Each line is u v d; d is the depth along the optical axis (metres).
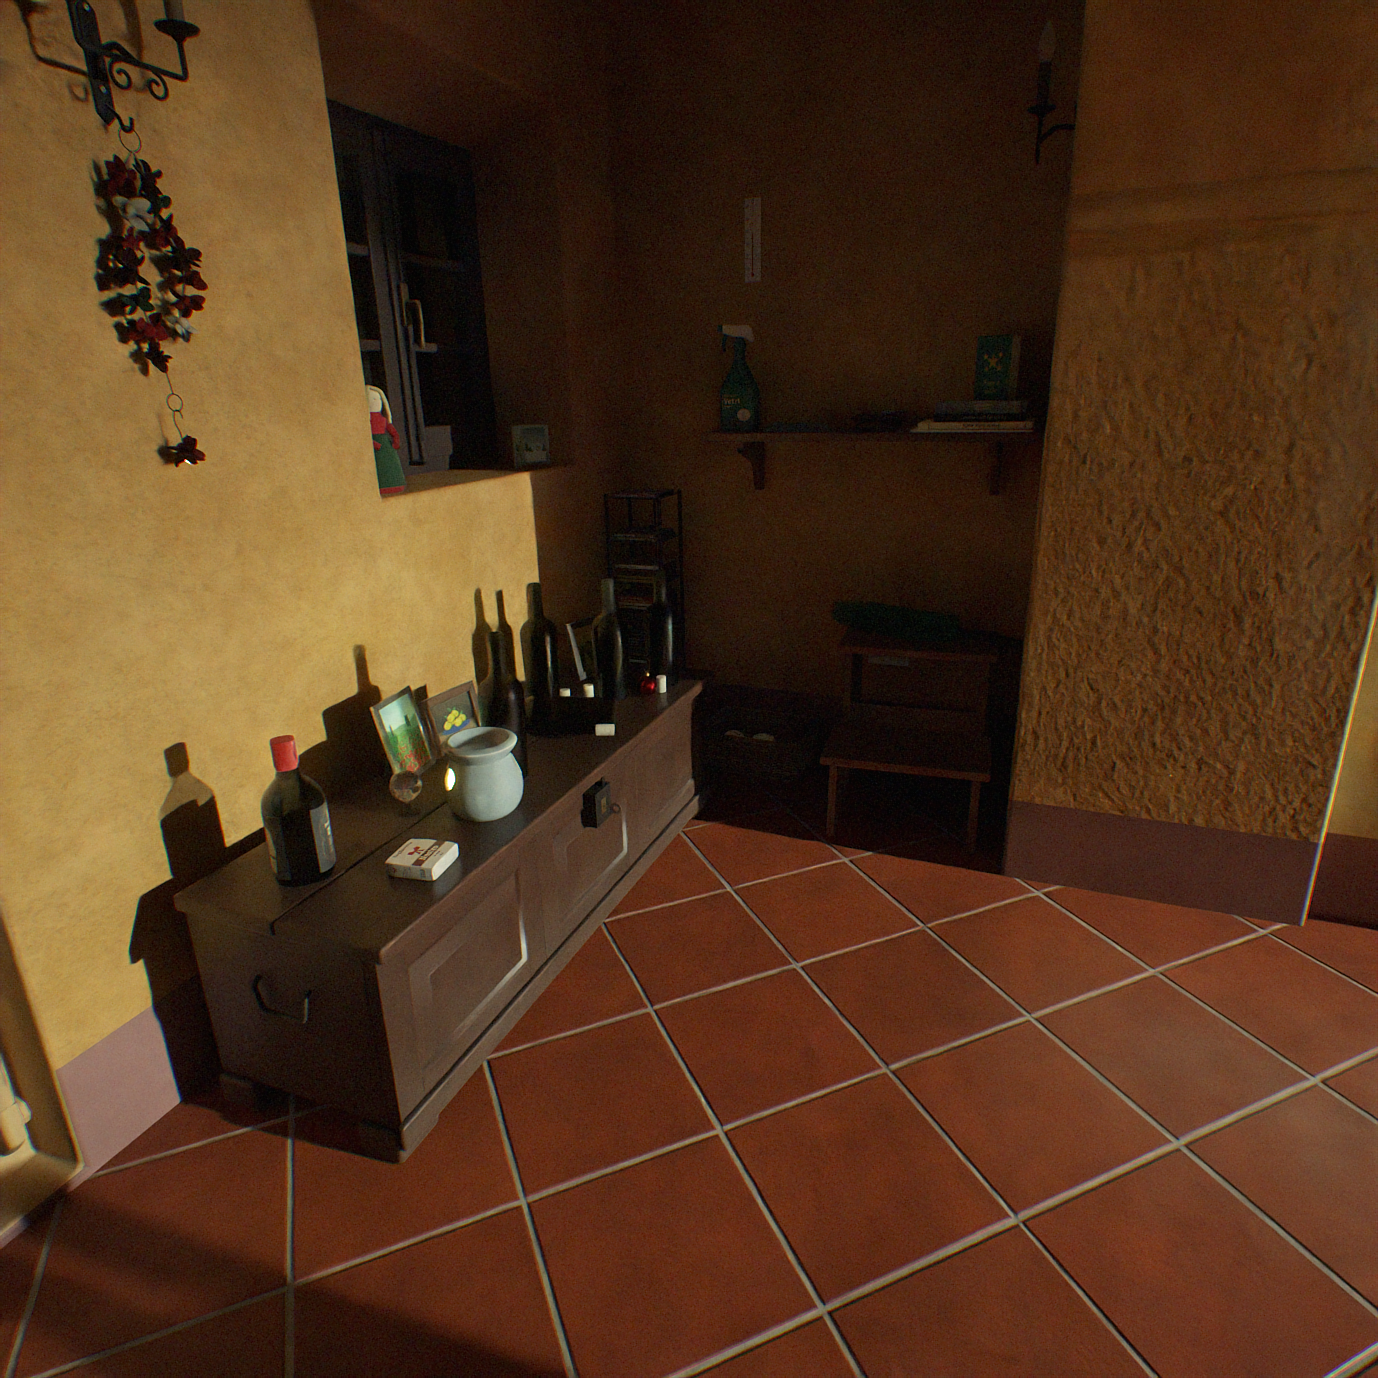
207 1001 1.402
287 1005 1.325
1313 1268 1.139
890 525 2.445
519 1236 1.209
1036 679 1.883
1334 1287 1.115
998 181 2.104
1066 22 1.964
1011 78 2.033
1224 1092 1.420
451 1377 1.039
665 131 2.350
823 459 2.460
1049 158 2.052
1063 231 2.086
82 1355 1.073
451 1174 1.307
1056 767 1.925
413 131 2.076
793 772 2.527
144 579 1.305
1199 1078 1.449
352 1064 1.309
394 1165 1.324
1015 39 2.008
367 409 1.689
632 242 2.473
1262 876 1.834
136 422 1.270
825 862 2.123
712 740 2.700
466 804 1.495
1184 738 1.809
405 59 1.778
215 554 1.412
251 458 1.457
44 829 1.208
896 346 2.300
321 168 1.530
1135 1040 1.535
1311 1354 1.040
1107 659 1.817
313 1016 1.309
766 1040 1.556
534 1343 1.073
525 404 2.441
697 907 1.955
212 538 1.404
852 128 2.184
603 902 1.850
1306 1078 1.444
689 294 2.458
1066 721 1.887
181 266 1.268
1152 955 1.756
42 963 1.223
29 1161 1.323
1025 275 2.142
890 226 2.219
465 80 1.924
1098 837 1.937
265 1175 1.313
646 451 2.649
